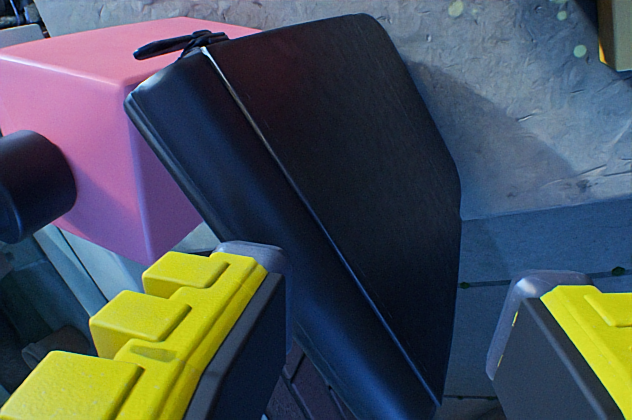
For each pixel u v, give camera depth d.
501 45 0.176
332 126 0.098
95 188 0.130
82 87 0.114
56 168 0.119
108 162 0.124
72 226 0.152
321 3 0.195
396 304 0.095
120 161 0.123
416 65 0.195
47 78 0.117
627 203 0.689
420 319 0.102
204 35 0.084
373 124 0.122
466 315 0.961
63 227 0.158
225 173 0.070
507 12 0.168
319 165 0.087
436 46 0.187
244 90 0.074
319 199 0.083
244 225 0.073
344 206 0.090
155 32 0.174
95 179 0.128
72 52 0.131
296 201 0.078
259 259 0.058
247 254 0.059
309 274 0.077
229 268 0.055
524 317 0.052
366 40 0.151
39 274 1.747
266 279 0.056
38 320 2.011
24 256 1.134
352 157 0.101
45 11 0.260
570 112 0.179
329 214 0.084
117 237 0.142
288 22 0.206
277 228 0.074
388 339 0.089
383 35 0.178
